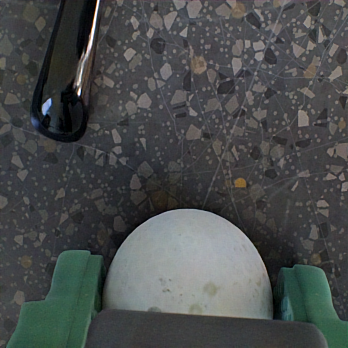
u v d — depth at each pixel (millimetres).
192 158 252
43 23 245
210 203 255
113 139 252
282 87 246
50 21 245
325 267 257
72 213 257
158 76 247
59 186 256
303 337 123
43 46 247
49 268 261
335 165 250
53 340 193
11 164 255
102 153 253
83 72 238
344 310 260
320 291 226
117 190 255
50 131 244
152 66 247
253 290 225
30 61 248
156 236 227
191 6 242
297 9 241
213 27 243
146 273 222
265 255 257
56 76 237
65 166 254
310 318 210
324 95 246
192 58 246
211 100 248
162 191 254
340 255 256
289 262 257
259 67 245
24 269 262
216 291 219
